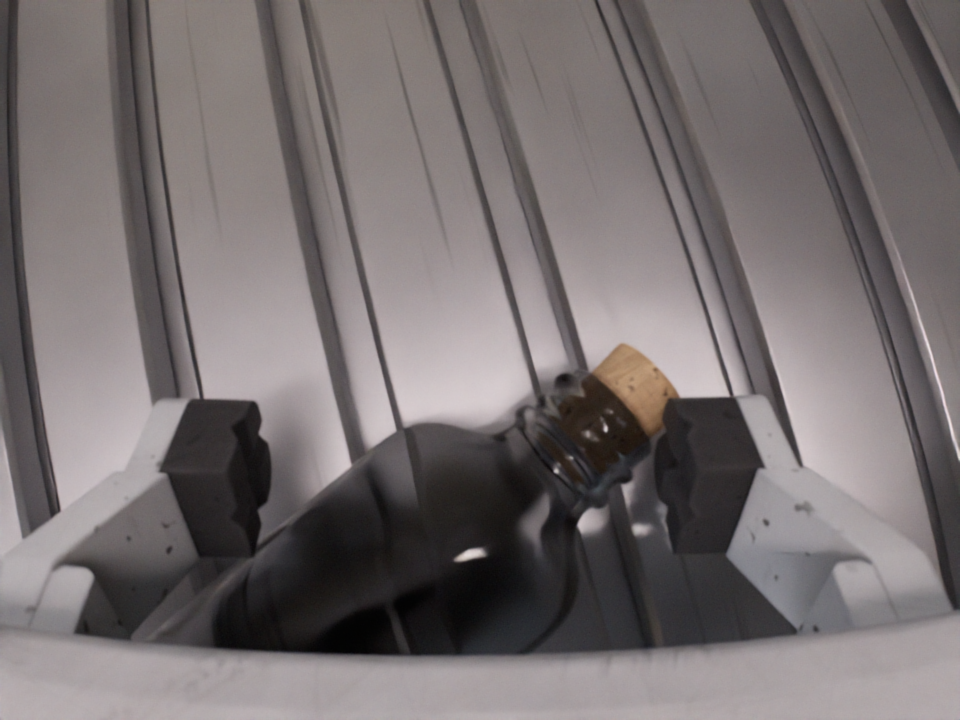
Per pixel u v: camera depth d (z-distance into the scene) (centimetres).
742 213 14.2
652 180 14.3
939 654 5.9
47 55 14.7
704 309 13.9
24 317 14.9
